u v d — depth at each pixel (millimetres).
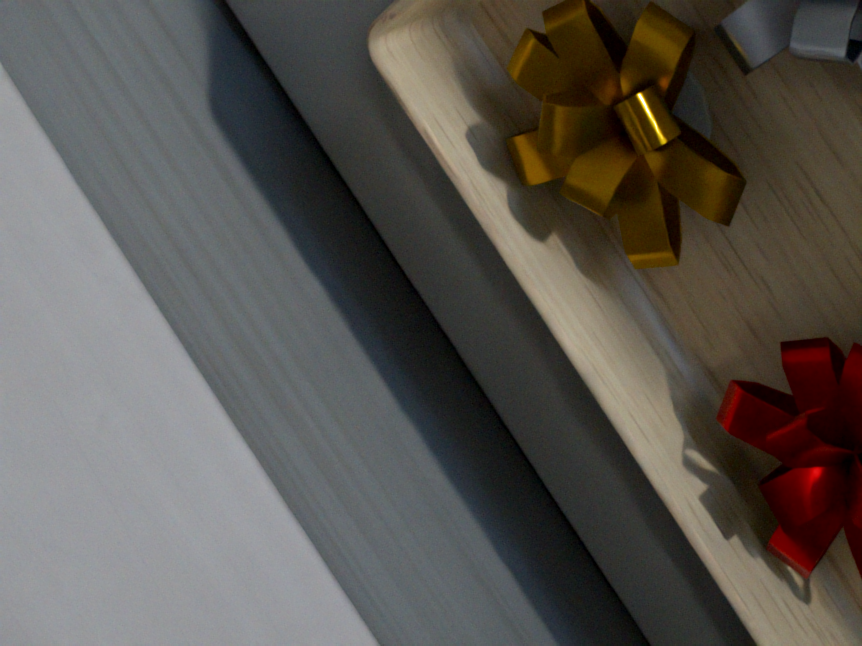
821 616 331
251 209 370
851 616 335
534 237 326
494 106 335
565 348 321
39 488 250
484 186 324
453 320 378
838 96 293
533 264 323
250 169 374
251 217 369
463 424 381
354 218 387
